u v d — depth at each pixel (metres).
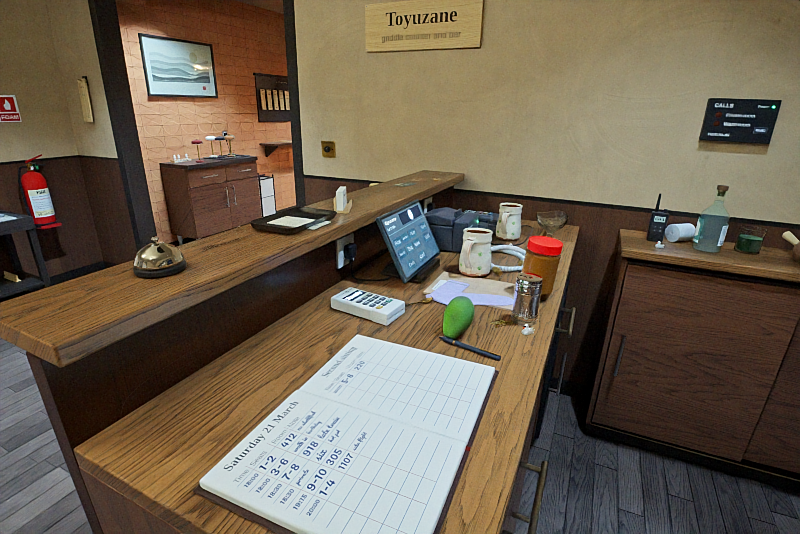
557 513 1.487
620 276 1.568
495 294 1.097
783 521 1.443
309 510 0.481
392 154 2.115
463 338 0.890
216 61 4.306
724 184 1.562
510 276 1.230
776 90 1.409
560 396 2.116
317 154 2.307
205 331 0.769
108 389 0.615
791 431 1.479
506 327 0.939
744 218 1.567
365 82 2.055
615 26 1.553
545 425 1.916
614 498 1.546
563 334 2.027
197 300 0.680
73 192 3.297
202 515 0.489
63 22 2.875
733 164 1.530
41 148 3.044
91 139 3.145
